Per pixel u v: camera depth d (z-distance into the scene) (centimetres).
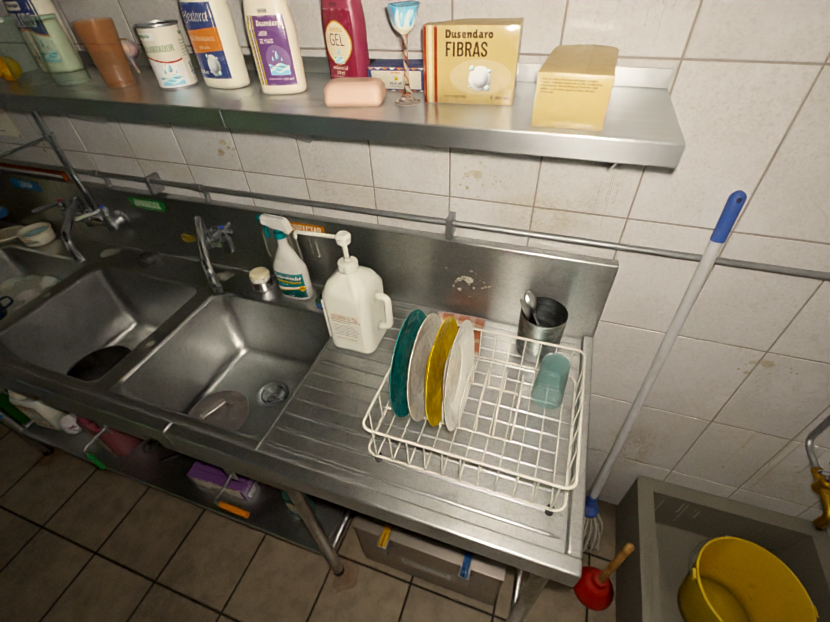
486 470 84.3
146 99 79.1
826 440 109.8
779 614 120.7
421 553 126.8
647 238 90.1
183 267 141.9
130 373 107.8
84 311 142.5
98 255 149.7
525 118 62.4
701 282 85.2
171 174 125.3
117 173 133.1
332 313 101.4
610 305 104.5
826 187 73.3
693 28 65.5
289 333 133.0
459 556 123.6
